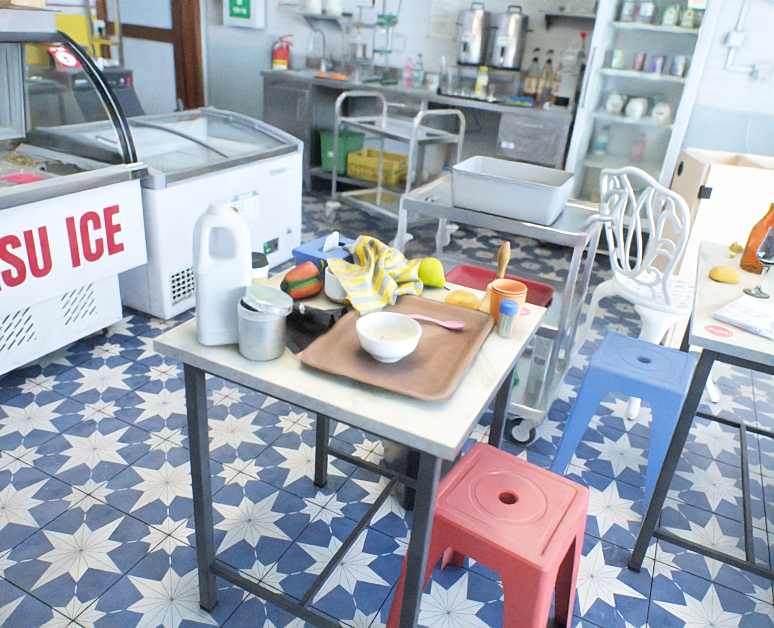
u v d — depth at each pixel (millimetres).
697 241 2721
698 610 1603
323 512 1798
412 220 3701
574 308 2139
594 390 1832
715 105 3974
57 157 2514
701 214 2672
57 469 1861
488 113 4609
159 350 1151
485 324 1284
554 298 2203
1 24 2184
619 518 1883
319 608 1510
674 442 1518
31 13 2267
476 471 1336
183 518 1730
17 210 2047
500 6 4313
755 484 2087
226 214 1074
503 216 1969
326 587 1566
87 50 4170
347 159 4673
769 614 1611
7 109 2556
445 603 1554
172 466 1917
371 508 1622
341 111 4924
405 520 1798
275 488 1870
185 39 5372
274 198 3248
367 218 4391
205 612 1472
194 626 1437
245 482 1882
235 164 2893
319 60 5014
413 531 1084
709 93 3965
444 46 4574
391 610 1348
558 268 3810
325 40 4852
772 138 3903
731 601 1638
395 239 3694
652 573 1702
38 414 2088
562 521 1221
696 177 2691
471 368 1154
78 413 2112
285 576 1585
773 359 1320
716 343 1358
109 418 2102
